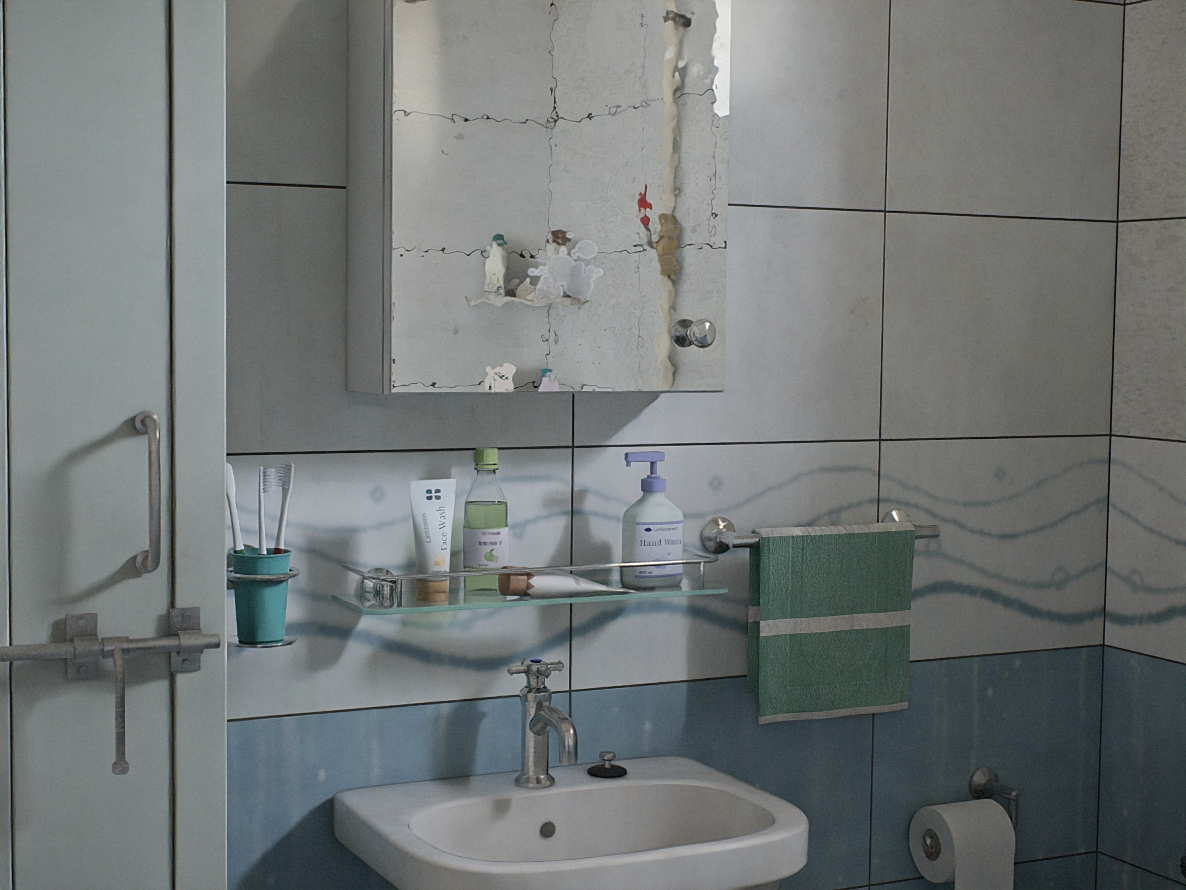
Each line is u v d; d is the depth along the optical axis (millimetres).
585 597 2126
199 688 1760
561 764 2279
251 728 2101
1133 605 2596
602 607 2289
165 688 1751
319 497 2117
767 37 2336
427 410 2168
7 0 1649
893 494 2471
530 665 2162
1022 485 2566
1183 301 2498
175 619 1743
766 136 2345
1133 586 2595
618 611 2299
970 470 2525
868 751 2482
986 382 2526
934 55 2450
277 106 2063
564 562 2261
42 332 1681
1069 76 2552
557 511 2252
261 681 2102
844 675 2357
